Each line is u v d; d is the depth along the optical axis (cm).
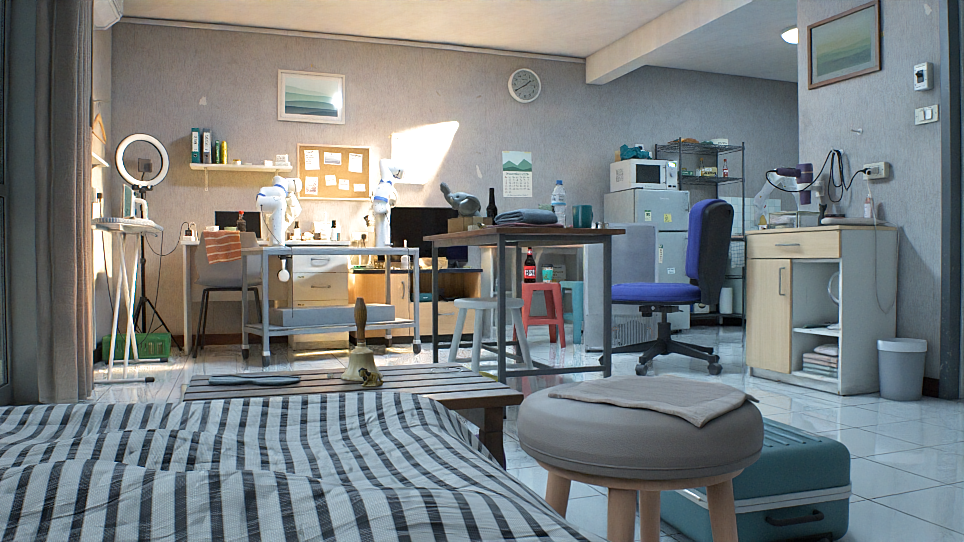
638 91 632.6
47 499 43.0
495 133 588.1
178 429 68.8
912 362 295.9
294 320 428.0
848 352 313.1
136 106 497.0
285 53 530.7
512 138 593.2
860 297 314.8
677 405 87.0
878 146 332.3
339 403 77.6
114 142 492.7
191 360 437.9
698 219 365.0
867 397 308.2
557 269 592.2
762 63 626.5
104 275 464.3
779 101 685.9
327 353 471.9
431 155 570.3
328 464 59.1
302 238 510.5
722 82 662.9
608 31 541.0
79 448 56.7
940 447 223.5
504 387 130.0
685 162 650.5
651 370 392.7
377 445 64.0
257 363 425.5
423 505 42.4
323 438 68.2
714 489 92.0
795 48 579.9
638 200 566.6
